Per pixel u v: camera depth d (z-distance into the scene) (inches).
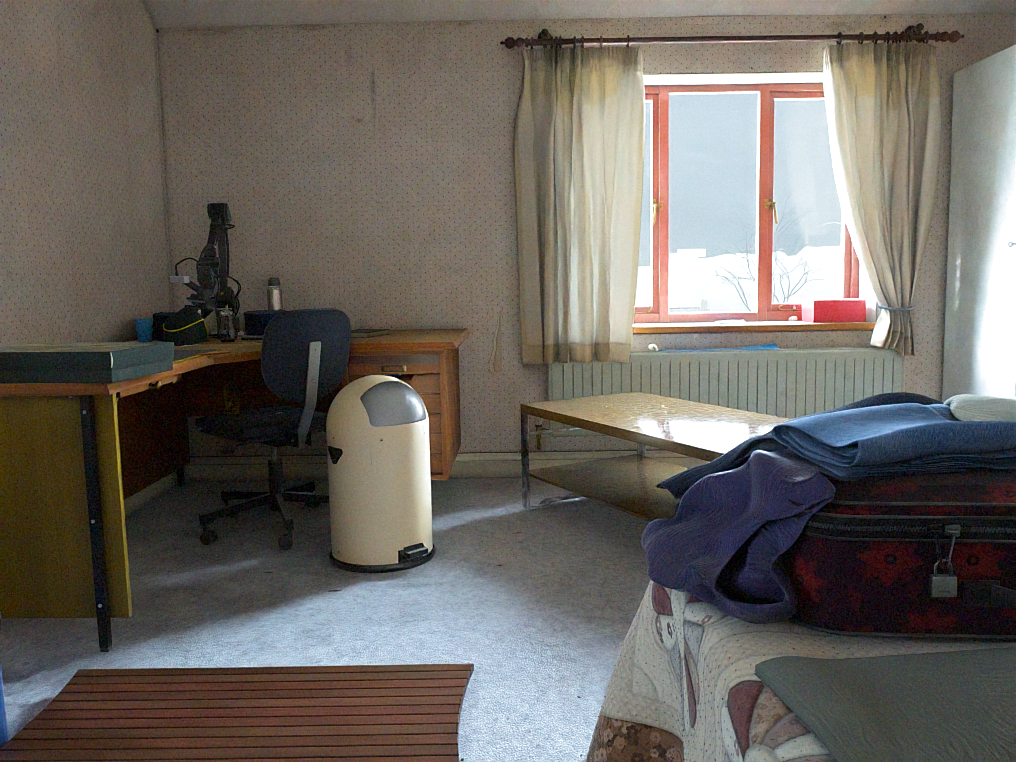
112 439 88.04
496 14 154.70
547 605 100.81
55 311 121.58
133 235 146.47
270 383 119.61
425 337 140.26
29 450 88.22
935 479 42.15
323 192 159.38
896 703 34.65
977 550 39.78
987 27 155.35
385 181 159.10
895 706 34.40
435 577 110.76
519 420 164.16
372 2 152.33
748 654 39.58
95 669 81.85
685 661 47.72
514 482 160.25
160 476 149.90
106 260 136.81
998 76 140.69
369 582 109.32
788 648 39.88
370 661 86.89
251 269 161.09
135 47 147.98
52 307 120.81
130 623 97.26
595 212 156.09
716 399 159.34
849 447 44.46
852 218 154.78
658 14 155.01
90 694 76.88
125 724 71.61
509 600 102.55
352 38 156.15
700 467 55.54
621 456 150.75
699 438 108.59
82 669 81.87
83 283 129.50
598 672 83.68
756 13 154.96
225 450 124.47
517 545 123.22
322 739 68.96
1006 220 139.31
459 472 164.67
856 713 33.21
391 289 161.40
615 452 164.44
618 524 132.57
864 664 38.23
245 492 136.14
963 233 153.24
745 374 158.78
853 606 40.72
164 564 117.29
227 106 157.65
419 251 160.55
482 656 87.64
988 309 145.34
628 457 149.84
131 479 138.82
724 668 39.48
